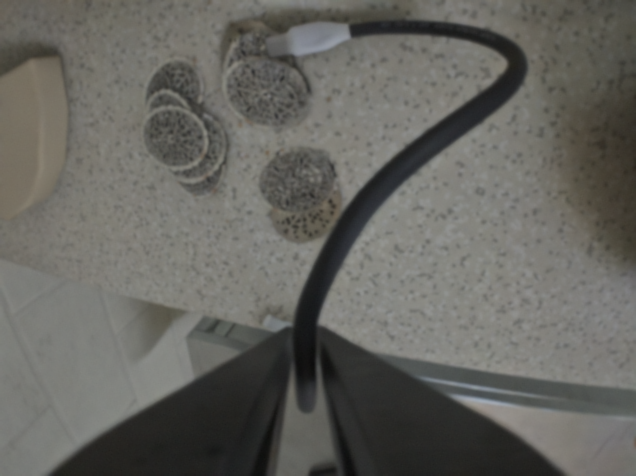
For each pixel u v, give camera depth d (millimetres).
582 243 168
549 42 136
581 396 323
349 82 167
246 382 63
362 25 146
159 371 994
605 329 183
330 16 156
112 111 206
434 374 358
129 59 188
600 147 148
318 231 205
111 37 185
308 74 170
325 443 410
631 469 317
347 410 58
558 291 182
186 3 168
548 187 162
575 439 318
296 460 442
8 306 534
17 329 554
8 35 201
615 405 310
